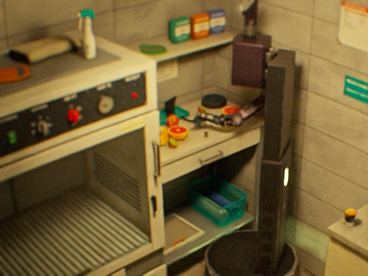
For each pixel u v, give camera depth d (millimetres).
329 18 2933
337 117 3149
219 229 3701
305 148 3394
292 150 3471
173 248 3486
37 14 2623
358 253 2548
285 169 3077
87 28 2358
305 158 3424
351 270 2615
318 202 3485
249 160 3763
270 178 3012
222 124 3164
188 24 3195
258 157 3601
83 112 2302
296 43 3143
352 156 3180
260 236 3212
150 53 3031
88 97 2289
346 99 3062
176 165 3114
